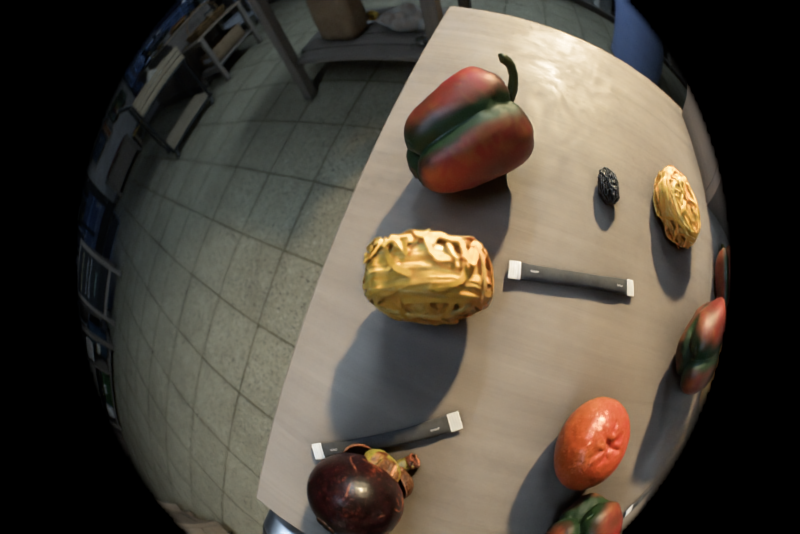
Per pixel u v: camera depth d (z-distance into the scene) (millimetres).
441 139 172
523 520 139
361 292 215
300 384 204
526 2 1431
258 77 1674
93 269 1130
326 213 1156
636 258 176
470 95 161
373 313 209
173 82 1831
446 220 218
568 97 230
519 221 206
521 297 191
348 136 1255
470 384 182
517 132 162
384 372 196
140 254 1501
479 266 143
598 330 171
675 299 154
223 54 1676
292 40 1755
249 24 1692
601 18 1311
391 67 1357
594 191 199
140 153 2209
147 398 1129
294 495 177
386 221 227
